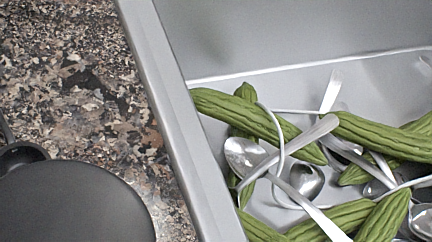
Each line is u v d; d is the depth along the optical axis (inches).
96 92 21.49
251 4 29.95
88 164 14.46
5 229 13.15
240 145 29.30
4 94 20.62
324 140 32.07
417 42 38.11
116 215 13.89
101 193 14.11
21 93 20.79
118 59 22.52
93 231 13.56
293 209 29.74
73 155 19.90
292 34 32.98
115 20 23.55
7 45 21.78
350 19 33.78
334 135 32.99
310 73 35.18
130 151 20.45
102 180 14.31
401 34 36.76
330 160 31.95
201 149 21.00
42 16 22.87
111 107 21.27
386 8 34.16
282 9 31.07
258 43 32.54
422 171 32.95
